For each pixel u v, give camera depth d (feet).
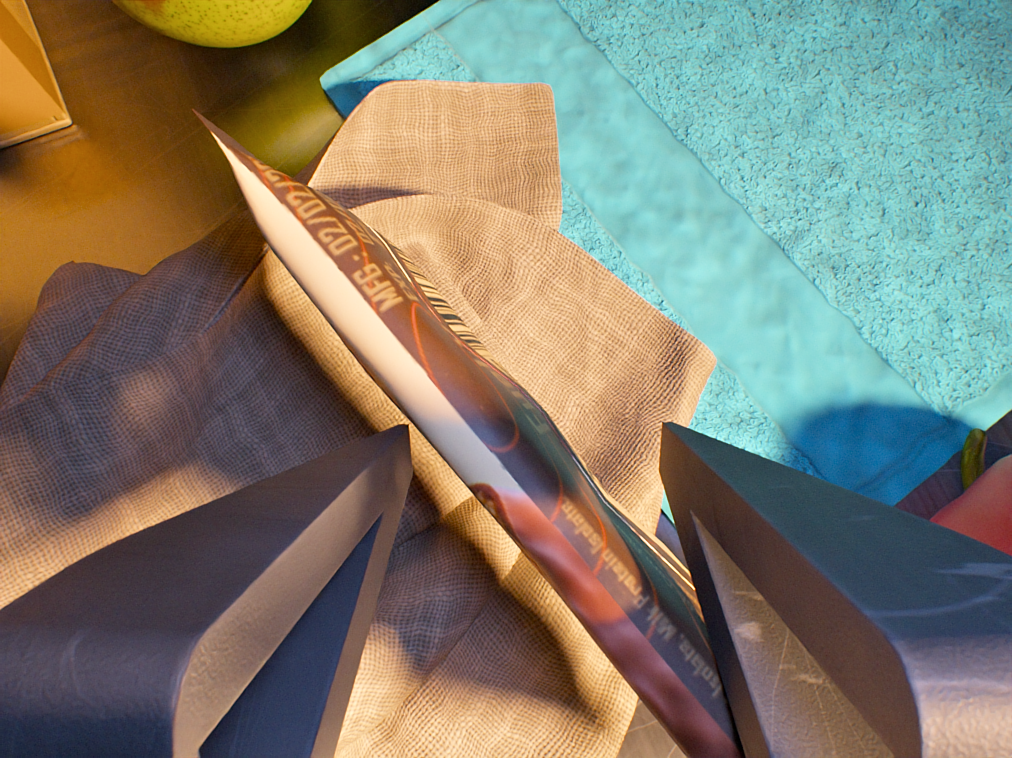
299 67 0.966
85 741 0.229
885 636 0.234
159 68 0.963
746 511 0.338
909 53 0.960
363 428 0.789
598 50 0.960
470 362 0.444
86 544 0.743
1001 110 0.941
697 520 0.416
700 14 0.974
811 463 0.832
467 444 0.417
